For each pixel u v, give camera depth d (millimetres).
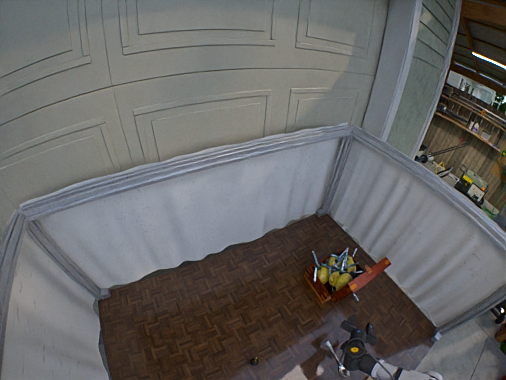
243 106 813
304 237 1188
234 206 939
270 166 908
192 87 674
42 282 438
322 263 936
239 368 635
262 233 1173
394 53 907
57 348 350
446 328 592
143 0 424
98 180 562
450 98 3093
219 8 543
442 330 611
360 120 1269
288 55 768
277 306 861
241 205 946
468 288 551
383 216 956
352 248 1123
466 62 2388
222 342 719
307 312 836
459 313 567
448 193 588
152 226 772
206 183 786
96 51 447
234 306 854
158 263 931
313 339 733
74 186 527
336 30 782
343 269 852
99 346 1144
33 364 222
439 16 815
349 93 1070
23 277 353
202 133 796
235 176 831
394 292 881
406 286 886
